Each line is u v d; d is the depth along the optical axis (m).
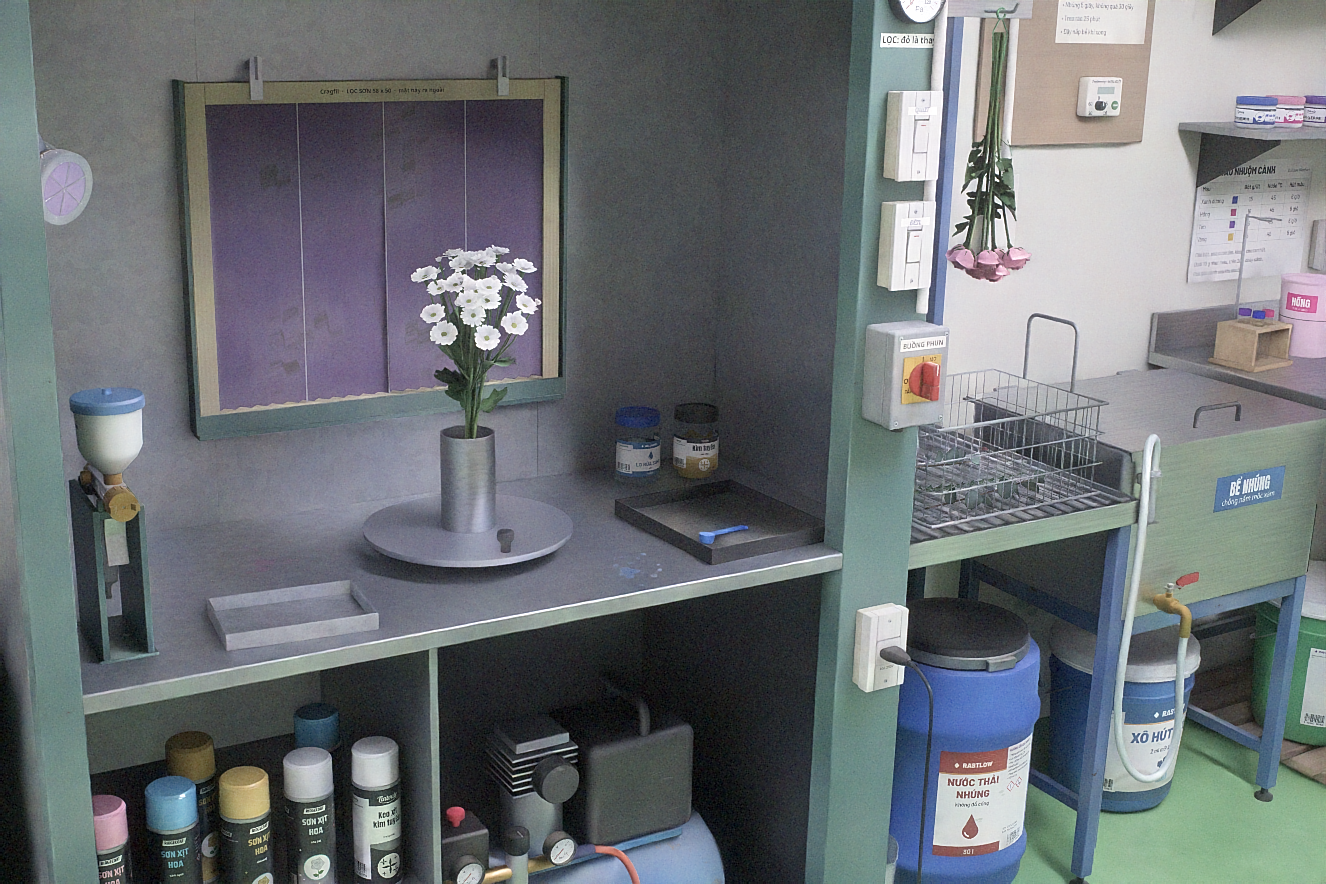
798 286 2.531
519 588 2.155
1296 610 3.307
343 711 2.389
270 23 2.242
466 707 2.959
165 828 1.984
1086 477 3.020
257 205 2.278
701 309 2.730
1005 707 2.903
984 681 2.875
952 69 3.107
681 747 2.506
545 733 2.438
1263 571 3.210
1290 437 3.148
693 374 2.755
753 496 2.524
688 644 2.972
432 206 2.424
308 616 2.030
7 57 1.590
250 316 2.320
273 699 2.755
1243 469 3.097
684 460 2.626
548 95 2.459
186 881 2.012
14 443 1.688
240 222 2.273
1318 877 3.126
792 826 2.734
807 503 2.543
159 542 2.294
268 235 2.305
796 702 2.678
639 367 2.696
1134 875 3.124
